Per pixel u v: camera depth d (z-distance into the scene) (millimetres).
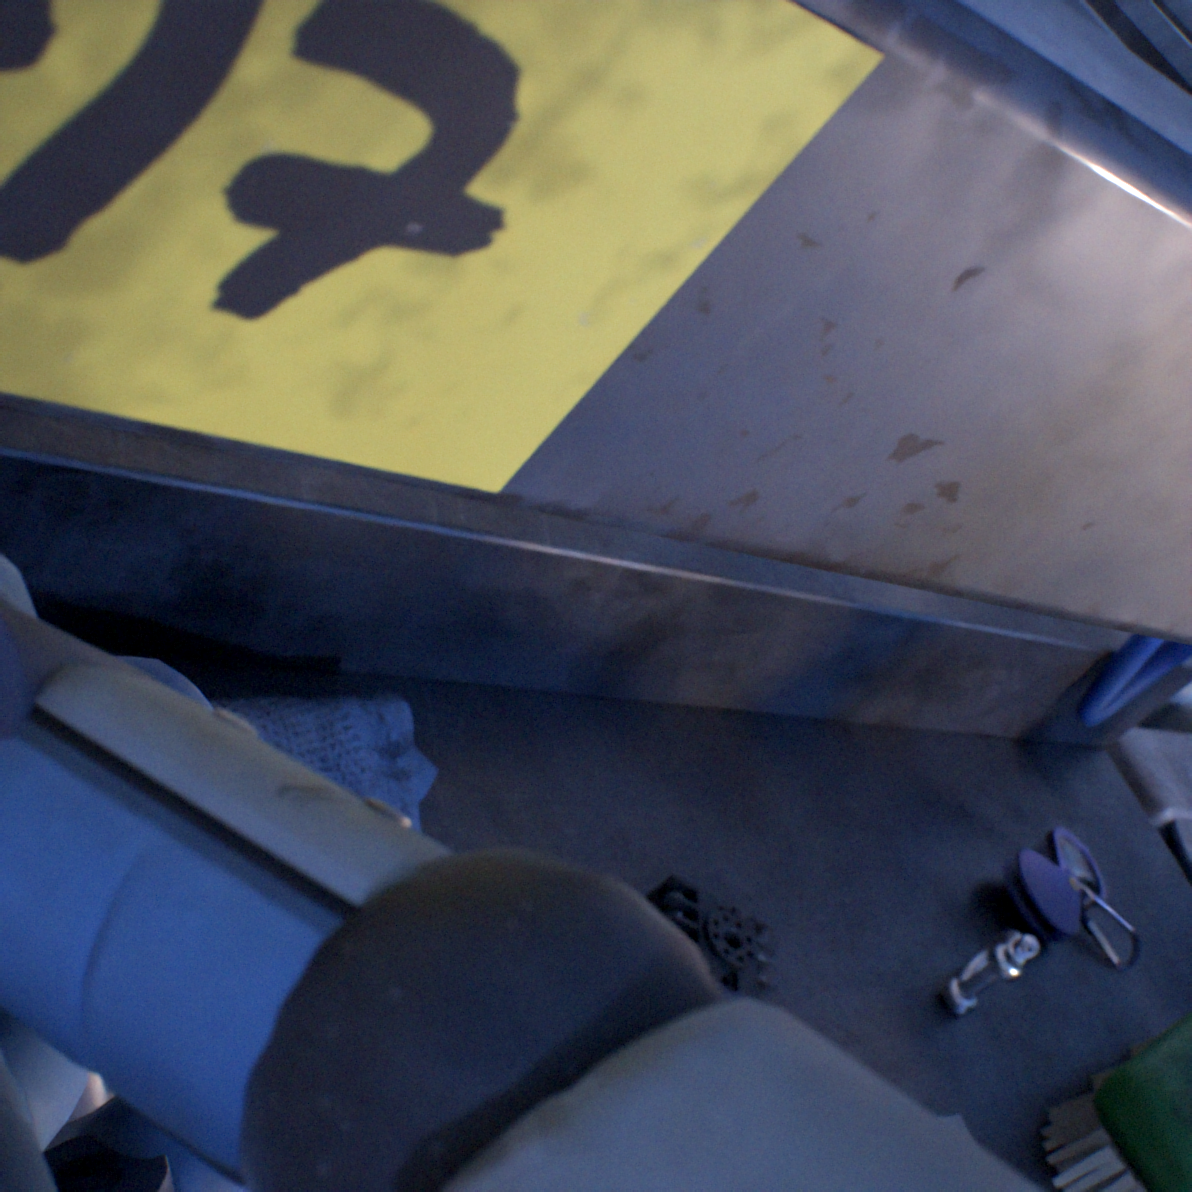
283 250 70
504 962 56
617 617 653
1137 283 98
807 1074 54
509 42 66
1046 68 83
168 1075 61
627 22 67
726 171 76
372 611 585
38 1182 69
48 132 61
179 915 61
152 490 490
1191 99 97
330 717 544
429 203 71
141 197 65
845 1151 51
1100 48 89
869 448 102
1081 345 101
